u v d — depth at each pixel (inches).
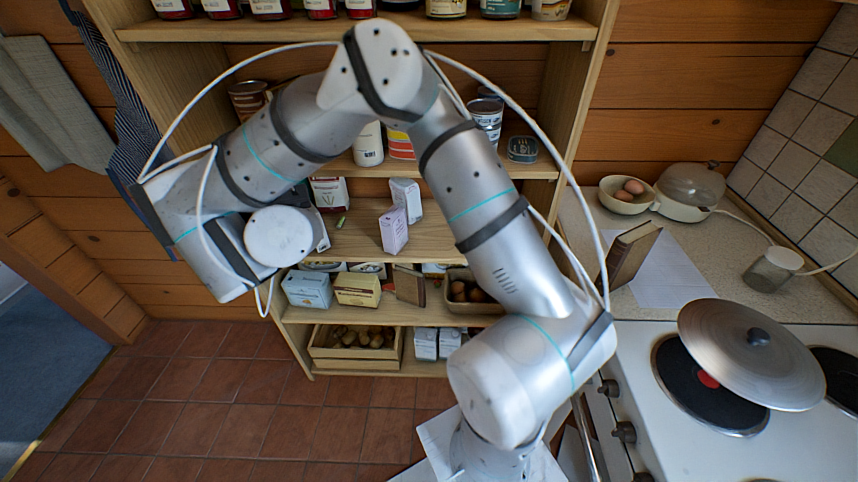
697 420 22.61
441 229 41.85
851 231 29.81
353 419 55.23
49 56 35.33
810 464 20.79
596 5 22.81
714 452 21.32
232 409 56.58
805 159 33.74
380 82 13.82
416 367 58.33
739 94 36.48
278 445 52.45
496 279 15.86
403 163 31.25
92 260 58.53
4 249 47.97
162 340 66.68
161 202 18.49
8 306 64.18
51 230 52.44
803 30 32.32
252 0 24.20
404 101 14.60
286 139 15.93
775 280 32.11
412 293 47.30
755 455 21.17
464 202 15.90
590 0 23.81
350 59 14.04
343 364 57.24
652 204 39.36
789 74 34.98
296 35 23.21
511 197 16.12
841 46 30.78
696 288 31.43
